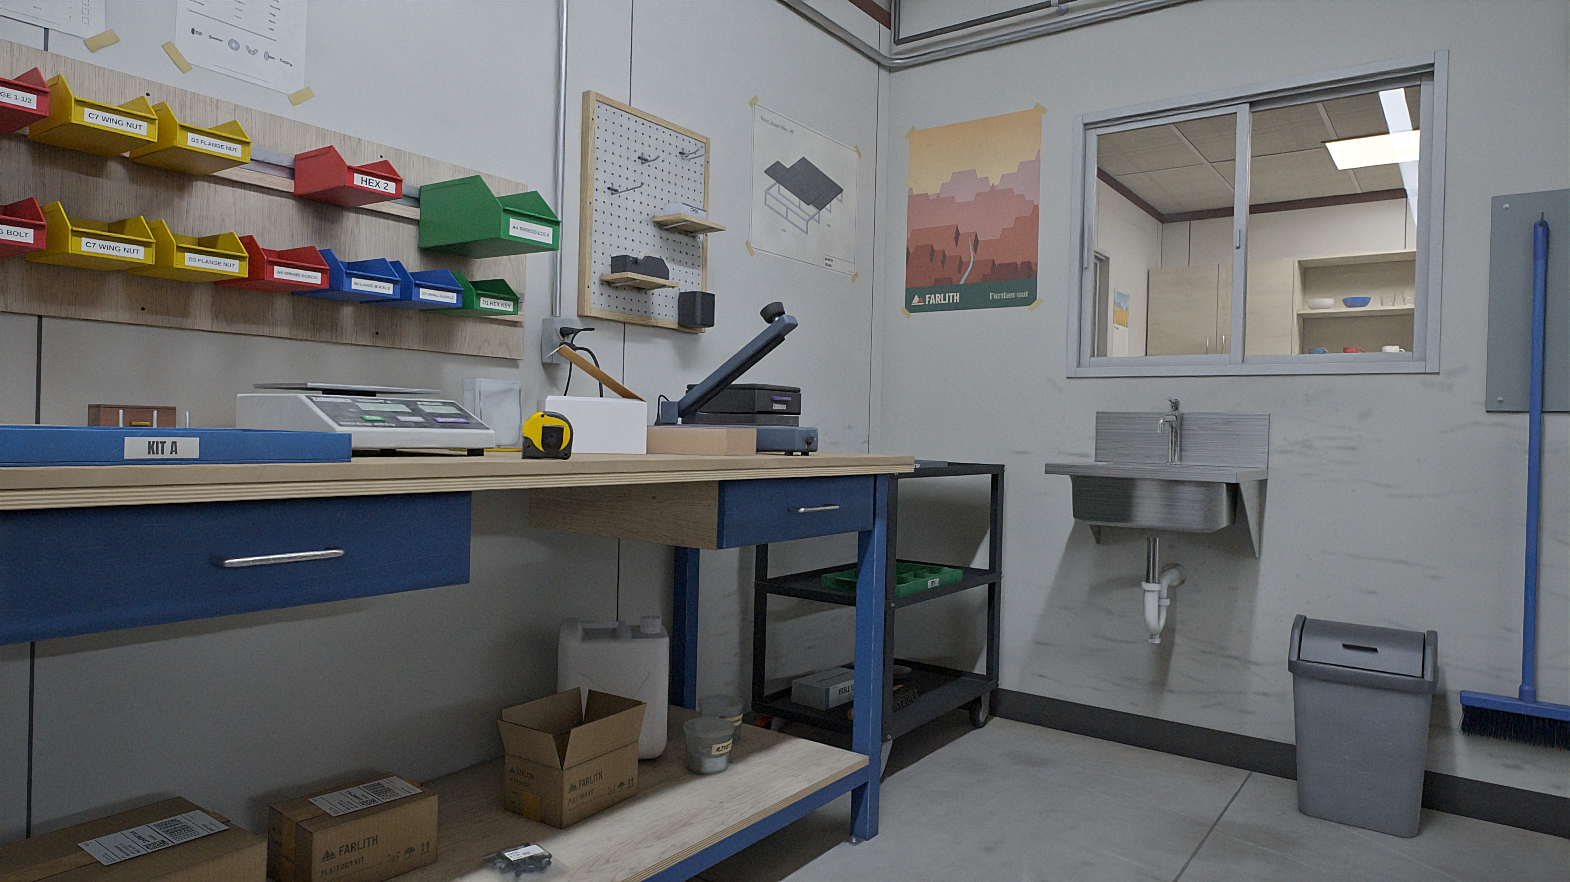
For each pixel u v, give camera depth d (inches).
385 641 75.67
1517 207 93.88
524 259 84.82
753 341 82.01
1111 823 92.13
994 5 127.60
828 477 79.96
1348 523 102.53
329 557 43.83
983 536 127.65
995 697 126.20
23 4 56.01
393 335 74.79
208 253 56.88
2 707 56.07
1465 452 96.51
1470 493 96.23
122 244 53.27
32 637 36.04
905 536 134.71
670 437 74.52
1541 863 85.70
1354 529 102.20
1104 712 117.65
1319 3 104.74
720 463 65.78
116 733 60.78
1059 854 84.98
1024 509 124.27
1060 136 121.98
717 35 106.43
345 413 52.93
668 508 72.36
